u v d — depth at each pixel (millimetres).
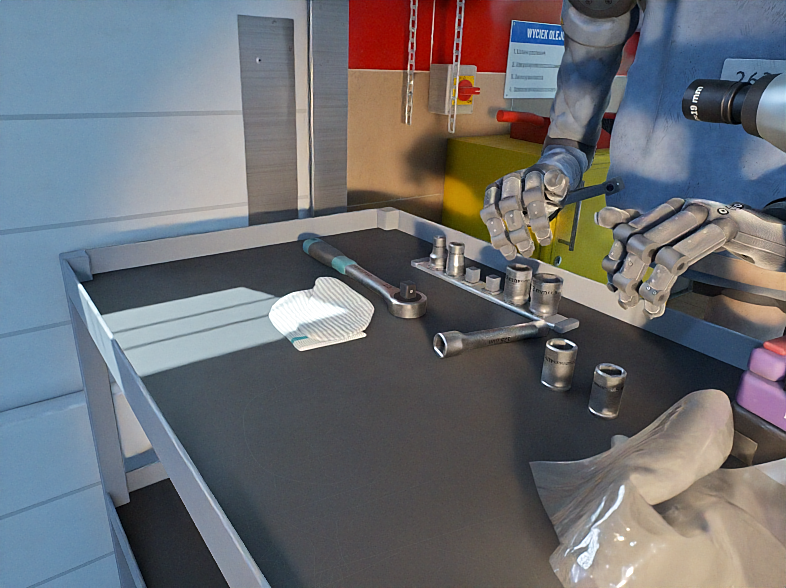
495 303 653
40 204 754
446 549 322
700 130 671
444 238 723
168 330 559
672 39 662
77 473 855
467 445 410
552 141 987
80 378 858
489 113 1522
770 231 435
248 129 887
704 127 667
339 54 879
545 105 1642
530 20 1503
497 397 470
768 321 763
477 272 687
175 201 858
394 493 362
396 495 360
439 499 359
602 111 912
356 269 690
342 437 413
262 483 366
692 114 430
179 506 791
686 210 442
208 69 825
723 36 632
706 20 637
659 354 552
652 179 720
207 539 330
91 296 628
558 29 1570
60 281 799
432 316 613
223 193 898
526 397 472
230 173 894
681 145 688
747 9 612
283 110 911
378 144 1343
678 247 420
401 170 1408
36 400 830
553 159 830
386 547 322
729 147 652
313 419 432
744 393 396
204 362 505
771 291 657
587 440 421
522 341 566
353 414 440
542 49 1558
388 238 871
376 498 357
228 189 901
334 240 852
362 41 1233
